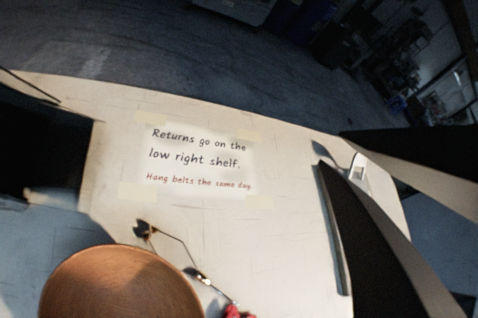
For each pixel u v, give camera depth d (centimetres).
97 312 11.4
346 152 41.2
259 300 19.2
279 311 19.3
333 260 26.2
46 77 18.4
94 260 11.8
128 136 21.2
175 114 25.7
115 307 12.5
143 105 24.0
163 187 20.6
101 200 16.9
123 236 16.4
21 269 10.0
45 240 12.4
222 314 16.9
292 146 33.4
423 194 133.9
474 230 89.2
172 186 21.1
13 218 11.3
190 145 24.6
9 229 10.7
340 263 25.7
